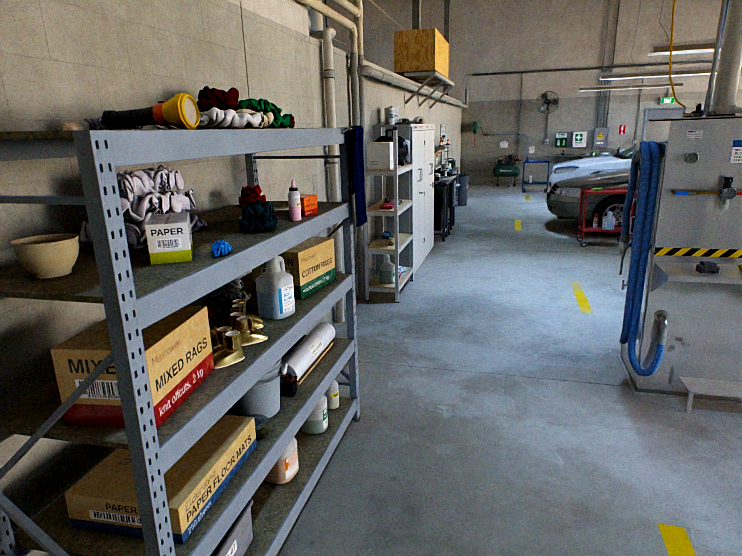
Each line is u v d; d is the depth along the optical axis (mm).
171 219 1665
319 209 2649
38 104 1813
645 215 3293
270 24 3451
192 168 2681
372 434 3138
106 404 1481
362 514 2494
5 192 1711
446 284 6082
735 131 3004
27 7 1763
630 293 3431
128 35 2210
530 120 15439
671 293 3325
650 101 14552
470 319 4961
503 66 15228
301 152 4046
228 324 2273
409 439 3078
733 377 3371
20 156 1606
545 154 15588
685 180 3133
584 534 2348
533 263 6905
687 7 13776
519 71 15102
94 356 1442
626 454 2900
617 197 8202
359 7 5042
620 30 14274
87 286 1397
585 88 13688
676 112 14468
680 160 3111
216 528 1696
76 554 1593
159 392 1491
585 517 2447
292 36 3794
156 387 1475
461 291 5810
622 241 3641
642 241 3329
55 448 1948
